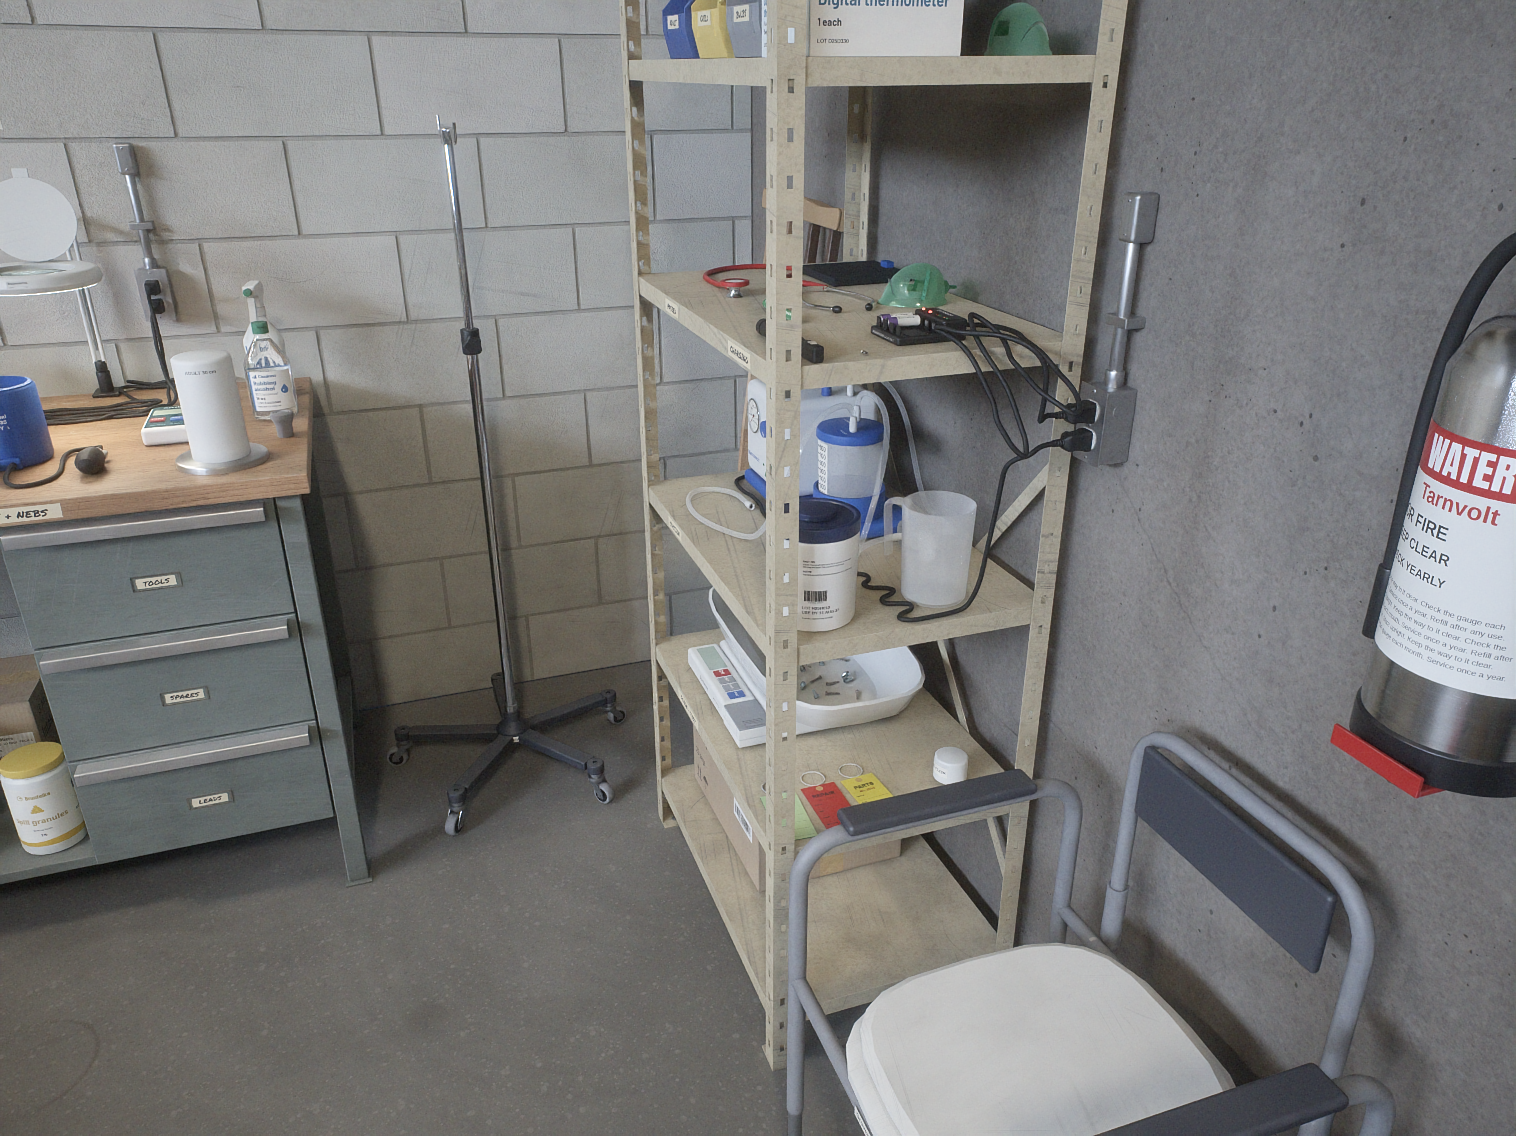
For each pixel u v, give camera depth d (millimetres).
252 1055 1905
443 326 2609
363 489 2694
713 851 2199
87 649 1931
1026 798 1513
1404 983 1199
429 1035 1939
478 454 2362
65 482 1882
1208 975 1504
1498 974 1092
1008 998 1419
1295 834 1205
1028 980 1446
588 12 2458
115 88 2228
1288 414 1234
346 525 2714
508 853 2381
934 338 1495
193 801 2112
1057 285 1602
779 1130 1764
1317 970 1190
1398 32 1051
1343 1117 1312
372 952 2120
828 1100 1814
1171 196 1359
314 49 2313
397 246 2513
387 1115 1794
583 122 2541
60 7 2153
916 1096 1285
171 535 1913
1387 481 1126
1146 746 1405
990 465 1847
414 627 2875
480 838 2428
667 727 2415
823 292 1841
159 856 2383
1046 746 1806
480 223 2549
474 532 2830
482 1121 1782
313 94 2343
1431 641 908
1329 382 1176
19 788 2077
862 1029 1379
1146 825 1584
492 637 2960
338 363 2563
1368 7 1077
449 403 2687
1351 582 1186
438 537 2803
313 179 2403
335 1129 1773
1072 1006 1407
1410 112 1050
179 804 2106
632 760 2697
